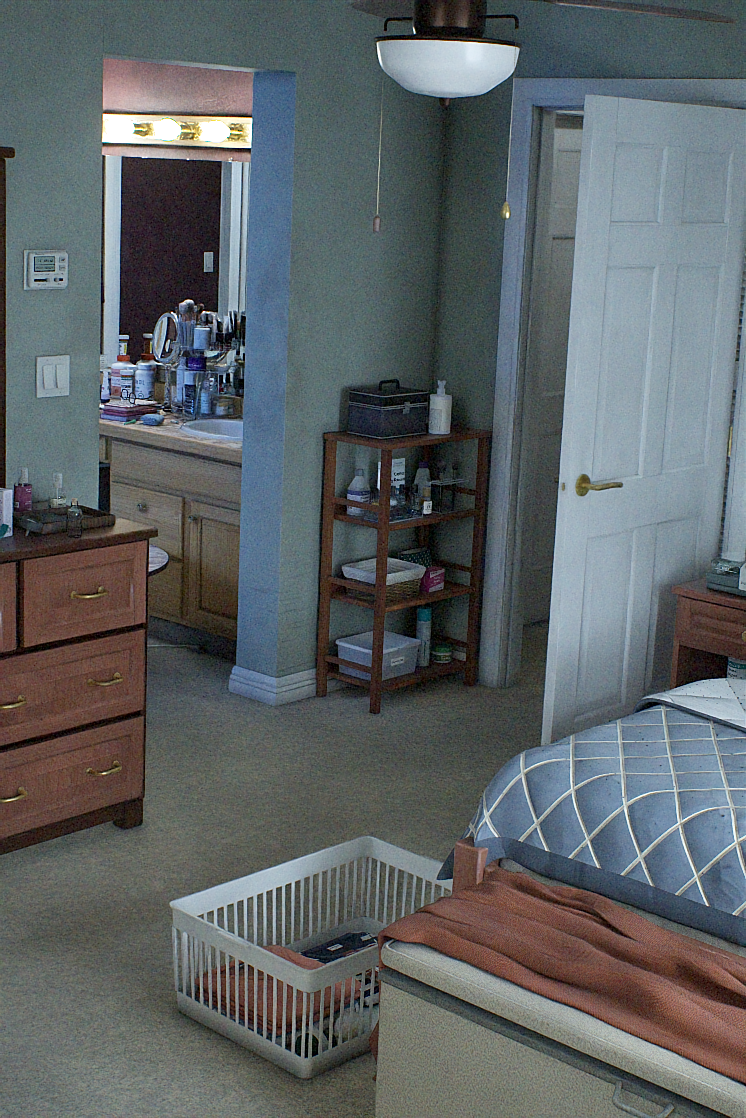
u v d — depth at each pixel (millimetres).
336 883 4218
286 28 5581
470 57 3180
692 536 5577
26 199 4866
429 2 3225
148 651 6674
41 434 5046
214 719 5906
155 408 6979
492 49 3193
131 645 4772
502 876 3452
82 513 4868
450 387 6375
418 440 5942
